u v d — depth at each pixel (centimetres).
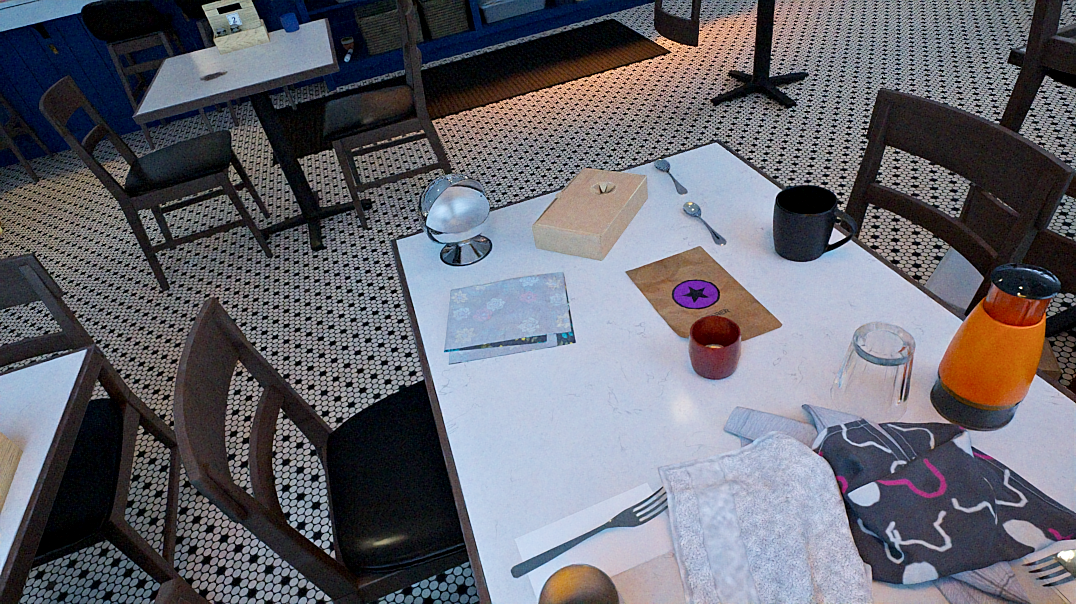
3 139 397.9
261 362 112.1
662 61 370.2
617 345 90.0
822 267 95.7
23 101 397.8
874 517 62.0
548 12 438.3
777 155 267.6
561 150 303.7
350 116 257.1
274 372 115.3
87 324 253.9
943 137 116.4
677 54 374.8
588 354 89.5
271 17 412.0
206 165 242.5
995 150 107.3
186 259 281.5
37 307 270.5
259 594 151.1
